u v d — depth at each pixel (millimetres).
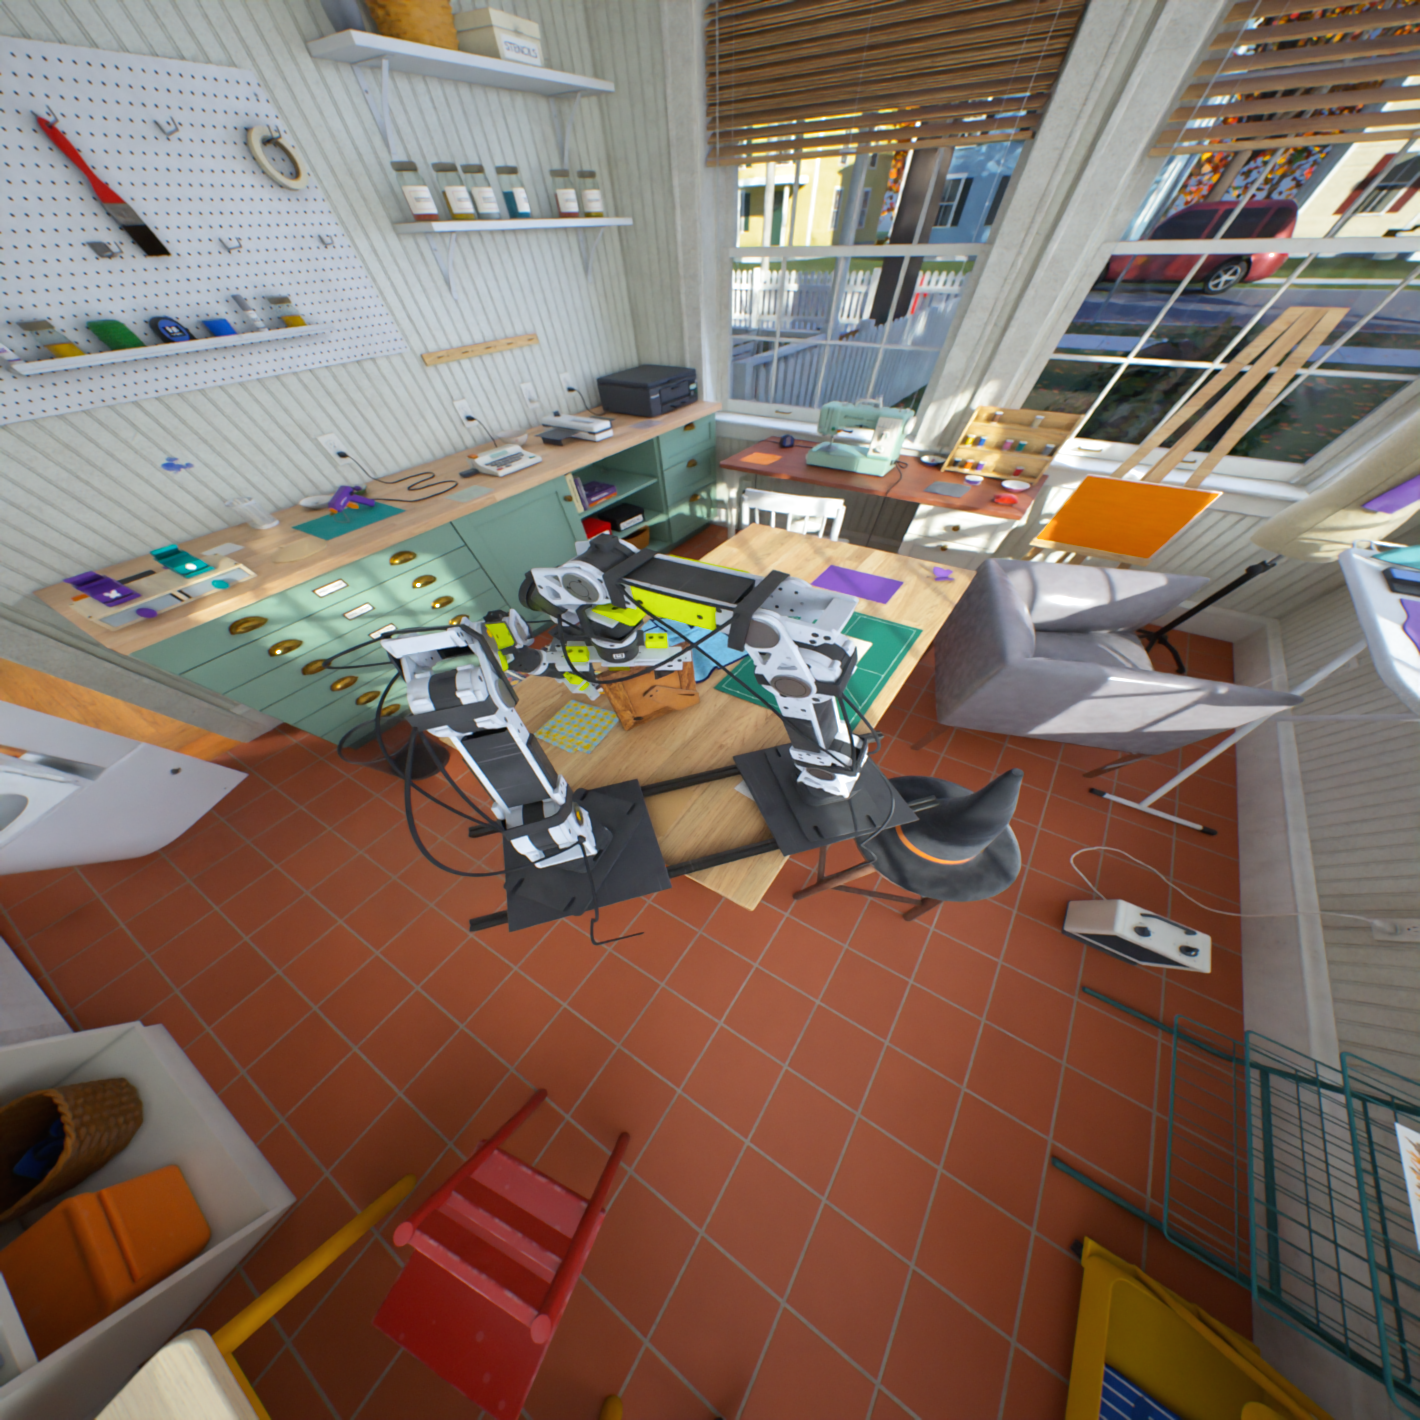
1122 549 1635
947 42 1208
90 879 1476
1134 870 1407
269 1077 1115
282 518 1479
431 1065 1123
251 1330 640
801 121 1520
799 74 1379
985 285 1529
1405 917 1002
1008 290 1513
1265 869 1329
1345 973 1034
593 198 1642
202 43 986
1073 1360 763
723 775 726
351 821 1597
